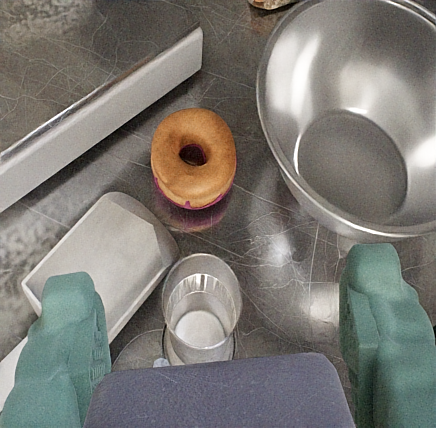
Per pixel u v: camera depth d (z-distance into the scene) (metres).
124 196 0.602
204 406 0.064
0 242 0.609
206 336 0.580
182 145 0.656
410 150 0.685
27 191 0.620
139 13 0.657
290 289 0.611
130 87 0.637
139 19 0.654
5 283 0.590
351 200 0.662
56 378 0.140
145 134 0.681
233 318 0.536
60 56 0.623
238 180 0.663
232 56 0.742
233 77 0.727
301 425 0.059
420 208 0.637
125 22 0.650
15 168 0.585
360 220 0.527
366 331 0.145
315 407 0.062
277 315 0.598
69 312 0.163
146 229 0.623
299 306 0.604
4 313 0.577
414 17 0.649
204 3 0.777
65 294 0.163
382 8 0.657
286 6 0.786
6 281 0.591
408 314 0.153
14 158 0.580
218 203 0.649
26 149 0.585
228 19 0.768
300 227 0.644
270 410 0.062
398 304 0.158
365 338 0.142
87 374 0.141
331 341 0.590
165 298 0.512
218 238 0.630
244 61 0.739
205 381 0.068
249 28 0.764
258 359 0.071
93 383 0.149
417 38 0.658
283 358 0.071
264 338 0.586
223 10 0.774
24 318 0.577
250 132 0.693
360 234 0.560
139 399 0.066
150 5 0.664
